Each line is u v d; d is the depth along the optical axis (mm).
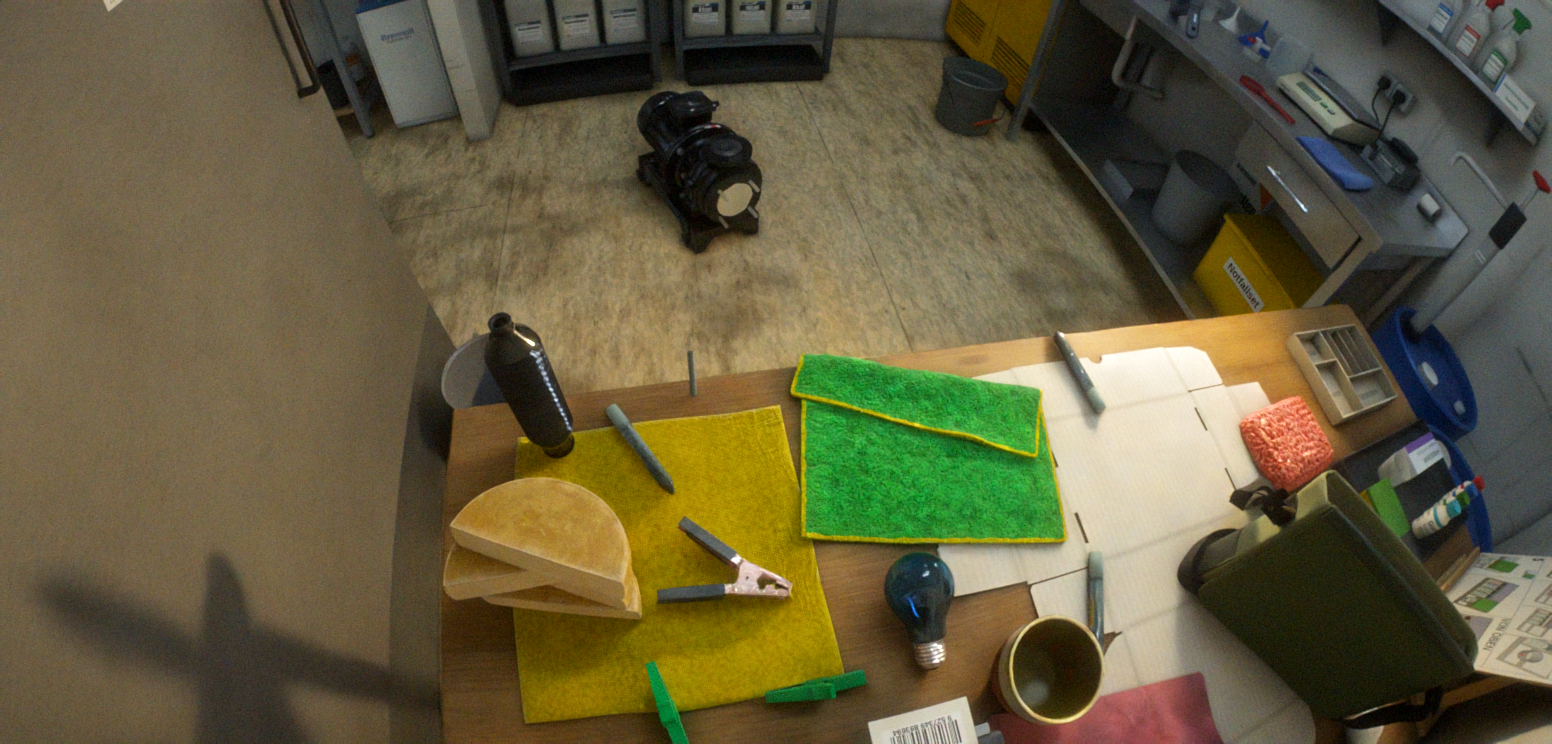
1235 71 1221
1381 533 325
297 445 788
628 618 470
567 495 422
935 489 547
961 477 555
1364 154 1065
